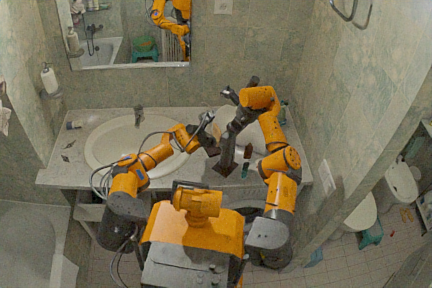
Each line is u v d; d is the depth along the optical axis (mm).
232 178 1367
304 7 1258
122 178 890
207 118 1195
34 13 1116
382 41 760
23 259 1633
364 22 848
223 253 645
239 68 1528
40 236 1659
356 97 962
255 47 1432
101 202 1662
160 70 1508
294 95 1633
